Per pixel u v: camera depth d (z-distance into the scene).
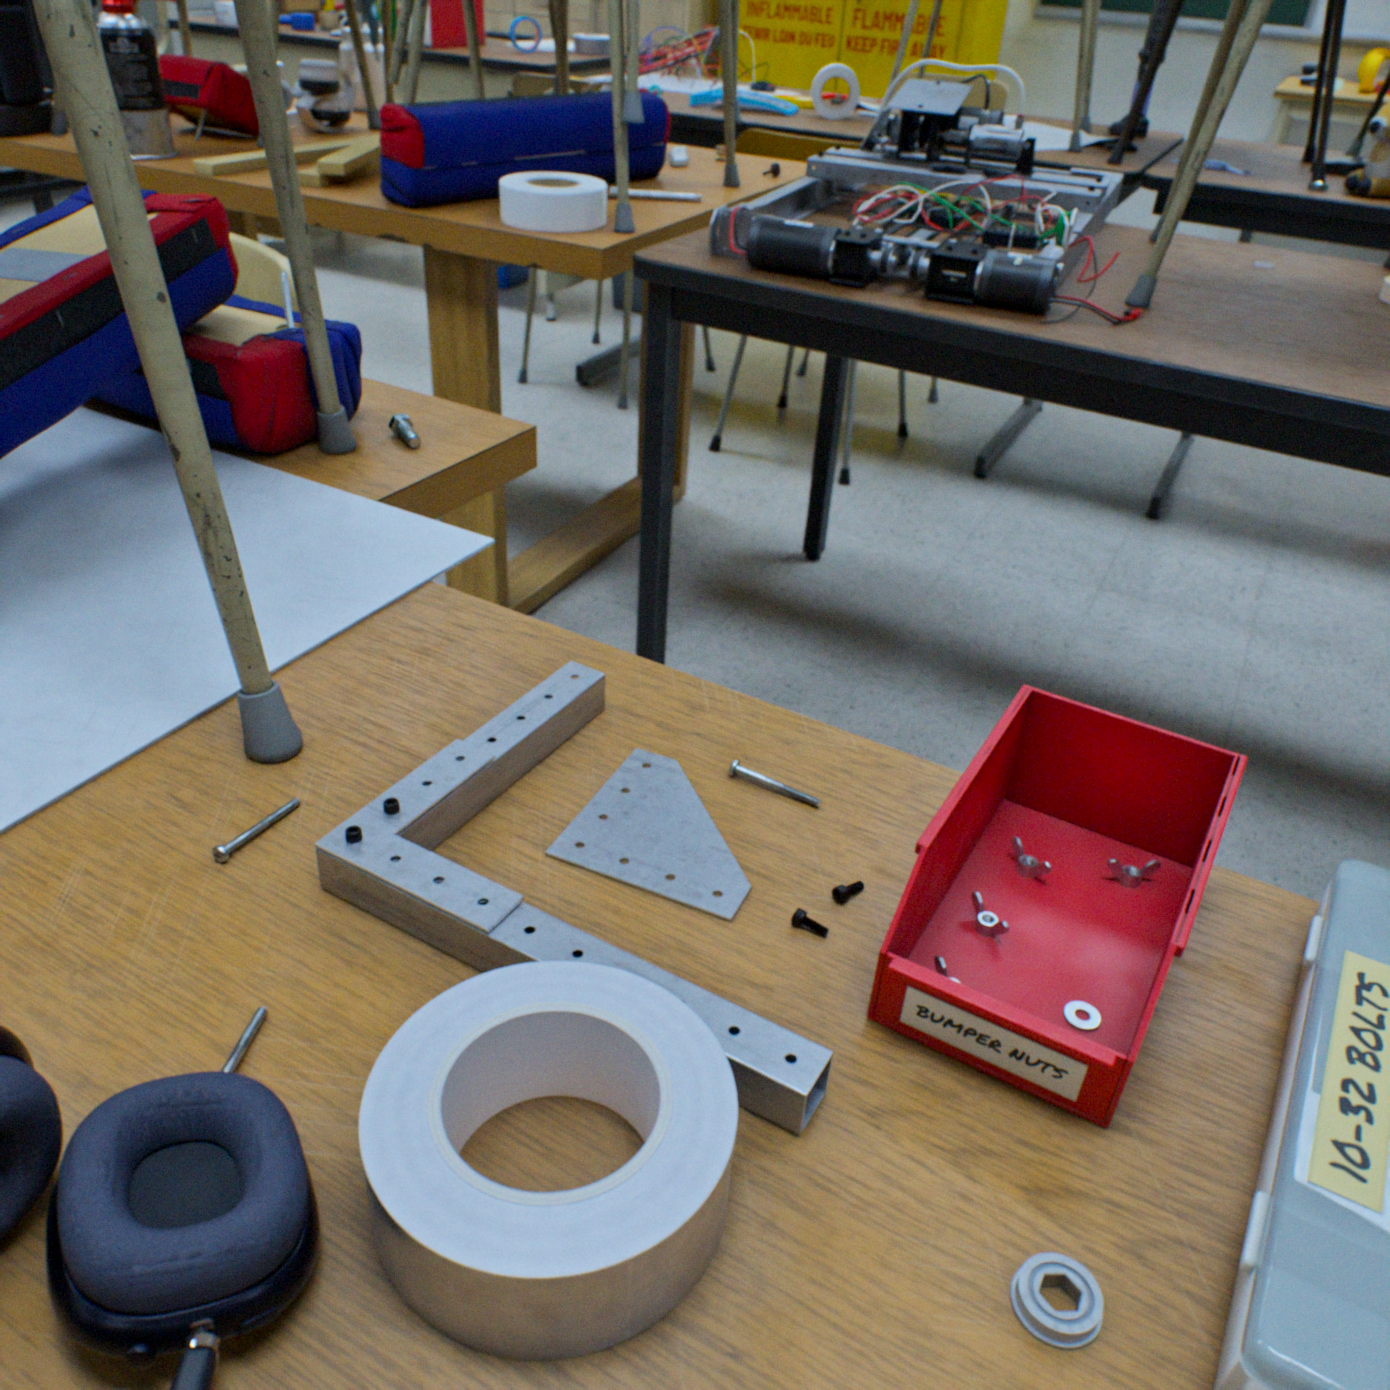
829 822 0.626
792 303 1.525
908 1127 0.470
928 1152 0.460
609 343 3.707
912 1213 0.438
